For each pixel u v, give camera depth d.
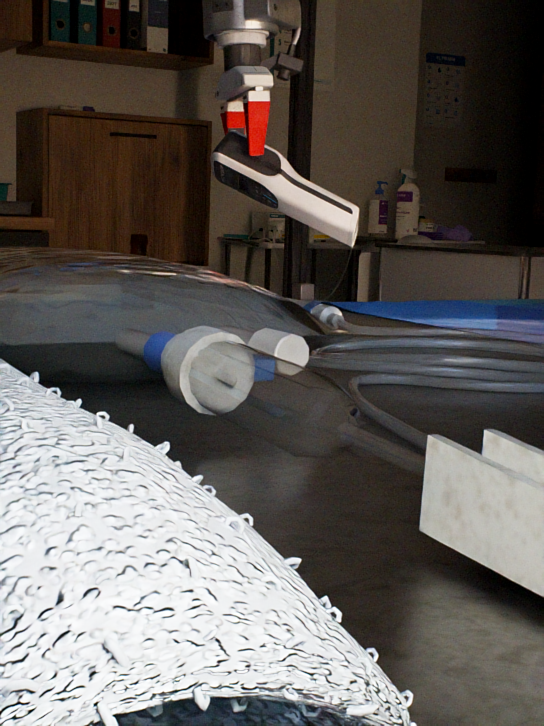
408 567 0.184
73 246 3.577
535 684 0.140
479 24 6.504
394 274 2.708
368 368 0.411
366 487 0.235
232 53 1.412
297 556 0.187
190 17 3.834
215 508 0.113
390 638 0.153
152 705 0.084
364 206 4.474
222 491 0.228
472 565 0.186
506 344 0.502
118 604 0.090
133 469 0.112
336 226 1.380
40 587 0.091
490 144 6.680
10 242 3.249
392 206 4.546
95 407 0.315
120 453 0.115
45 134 3.476
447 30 6.390
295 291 2.496
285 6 1.399
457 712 0.131
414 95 4.523
